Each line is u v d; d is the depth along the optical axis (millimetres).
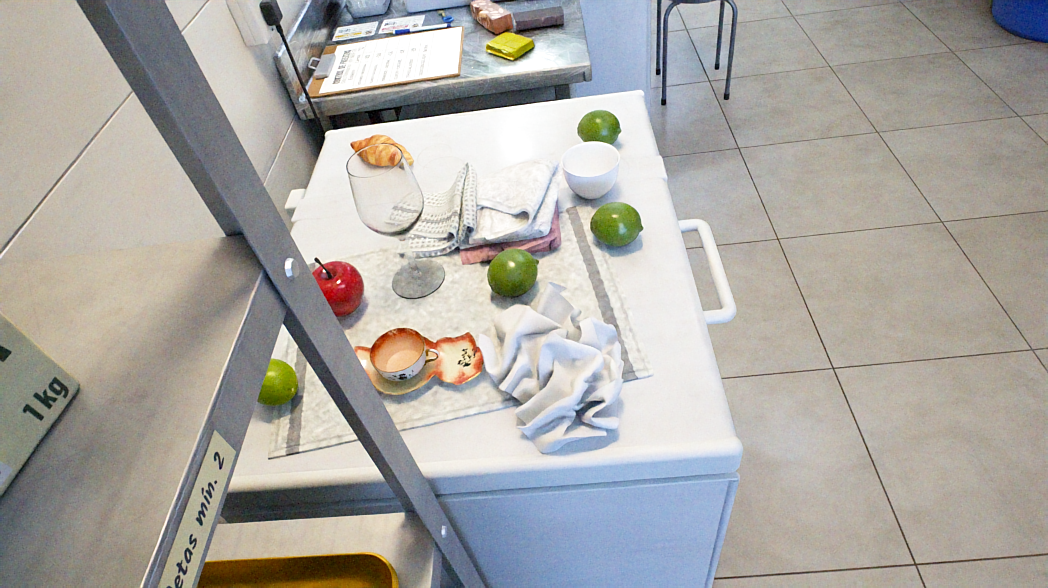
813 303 1829
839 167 2226
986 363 1616
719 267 851
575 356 682
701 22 3125
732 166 2312
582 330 712
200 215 916
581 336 731
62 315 313
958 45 2669
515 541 817
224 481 263
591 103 1148
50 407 260
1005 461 1437
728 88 2579
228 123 290
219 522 885
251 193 305
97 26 255
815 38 2868
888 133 2321
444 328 815
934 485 1423
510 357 715
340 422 736
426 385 756
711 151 2393
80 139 700
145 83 274
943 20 2829
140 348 289
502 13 1322
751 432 1579
